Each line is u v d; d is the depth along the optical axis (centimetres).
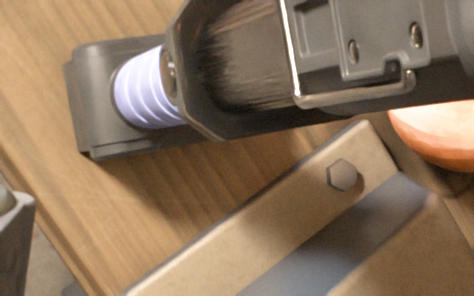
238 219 50.3
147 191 50.0
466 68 18.2
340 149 52.1
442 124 48.7
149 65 39.0
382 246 44.6
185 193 50.7
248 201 50.9
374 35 19.8
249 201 50.8
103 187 49.2
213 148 51.1
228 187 51.5
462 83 18.8
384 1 19.1
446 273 46.0
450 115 48.3
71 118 48.4
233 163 51.5
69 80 47.1
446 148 49.5
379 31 19.5
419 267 45.3
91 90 44.8
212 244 49.8
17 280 10.5
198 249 49.6
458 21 17.7
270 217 50.9
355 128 52.4
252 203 50.6
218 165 51.2
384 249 44.5
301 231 51.5
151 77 38.7
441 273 45.9
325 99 22.5
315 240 50.3
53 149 48.2
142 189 49.9
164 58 32.6
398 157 54.8
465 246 47.0
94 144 45.3
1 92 47.2
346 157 52.2
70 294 132.5
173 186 50.4
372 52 20.0
